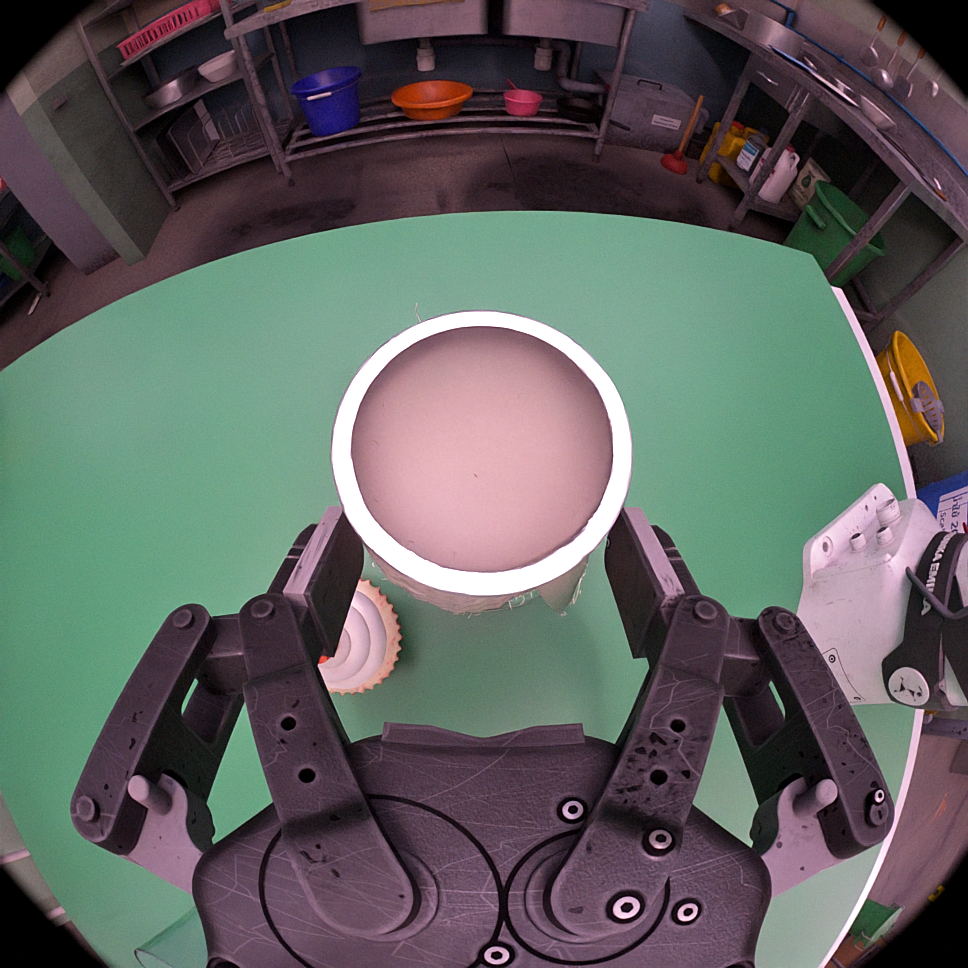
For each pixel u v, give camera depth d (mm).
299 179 1334
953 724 544
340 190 1299
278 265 317
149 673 54
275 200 1296
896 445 292
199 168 1196
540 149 1396
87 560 241
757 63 642
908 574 152
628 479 92
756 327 312
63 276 1274
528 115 1252
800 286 335
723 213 1343
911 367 822
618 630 244
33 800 141
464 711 230
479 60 1207
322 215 1256
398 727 55
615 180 1350
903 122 416
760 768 55
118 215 968
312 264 317
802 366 304
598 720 229
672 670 57
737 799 206
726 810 204
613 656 240
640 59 1134
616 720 228
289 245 324
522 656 240
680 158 1351
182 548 250
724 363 299
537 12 688
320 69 1108
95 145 644
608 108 1095
